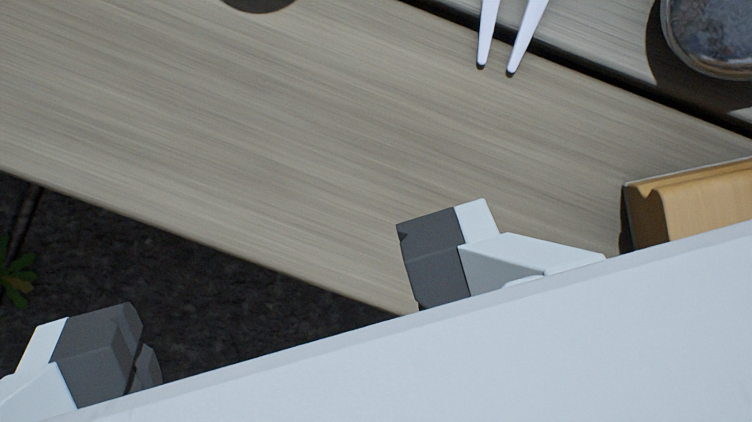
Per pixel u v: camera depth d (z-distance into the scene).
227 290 0.914
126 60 0.364
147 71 0.365
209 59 0.366
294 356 0.122
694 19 0.354
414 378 0.111
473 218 0.163
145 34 0.364
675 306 0.110
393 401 0.108
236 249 0.372
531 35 0.370
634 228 0.376
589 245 0.382
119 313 0.169
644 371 0.101
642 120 0.379
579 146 0.378
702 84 0.380
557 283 0.120
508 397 0.103
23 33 0.361
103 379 0.161
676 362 0.101
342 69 0.370
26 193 0.899
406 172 0.374
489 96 0.374
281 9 0.366
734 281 0.111
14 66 0.361
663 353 0.103
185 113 0.367
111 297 0.907
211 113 0.367
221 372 0.124
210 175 0.369
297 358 0.121
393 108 0.372
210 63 0.366
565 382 0.103
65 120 0.364
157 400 0.121
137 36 0.363
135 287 0.908
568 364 0.106
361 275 0.376
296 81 0.369
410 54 0.371
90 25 0.362
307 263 0.374
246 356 0.920
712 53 0.356
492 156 0.376
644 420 0.095
